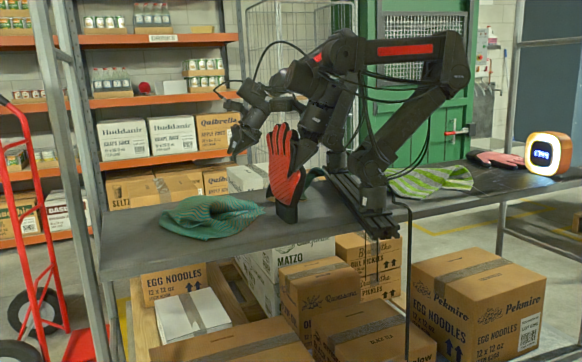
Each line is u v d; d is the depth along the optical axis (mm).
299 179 922
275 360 1152
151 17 3123
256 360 1155
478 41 4092
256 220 1042
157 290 2020
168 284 2033
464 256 1580
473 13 3889
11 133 3453
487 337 1344
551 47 4754
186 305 1776
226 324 1639
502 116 5392
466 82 902
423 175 1261
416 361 1256
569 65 4595
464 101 4078
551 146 1267
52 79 706
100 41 3004
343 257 1868
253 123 1241
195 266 2065
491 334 1349
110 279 816
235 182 2190
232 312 1955
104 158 3208
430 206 1085
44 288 2000
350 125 4082
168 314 1718
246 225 1007
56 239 3187
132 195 1915
